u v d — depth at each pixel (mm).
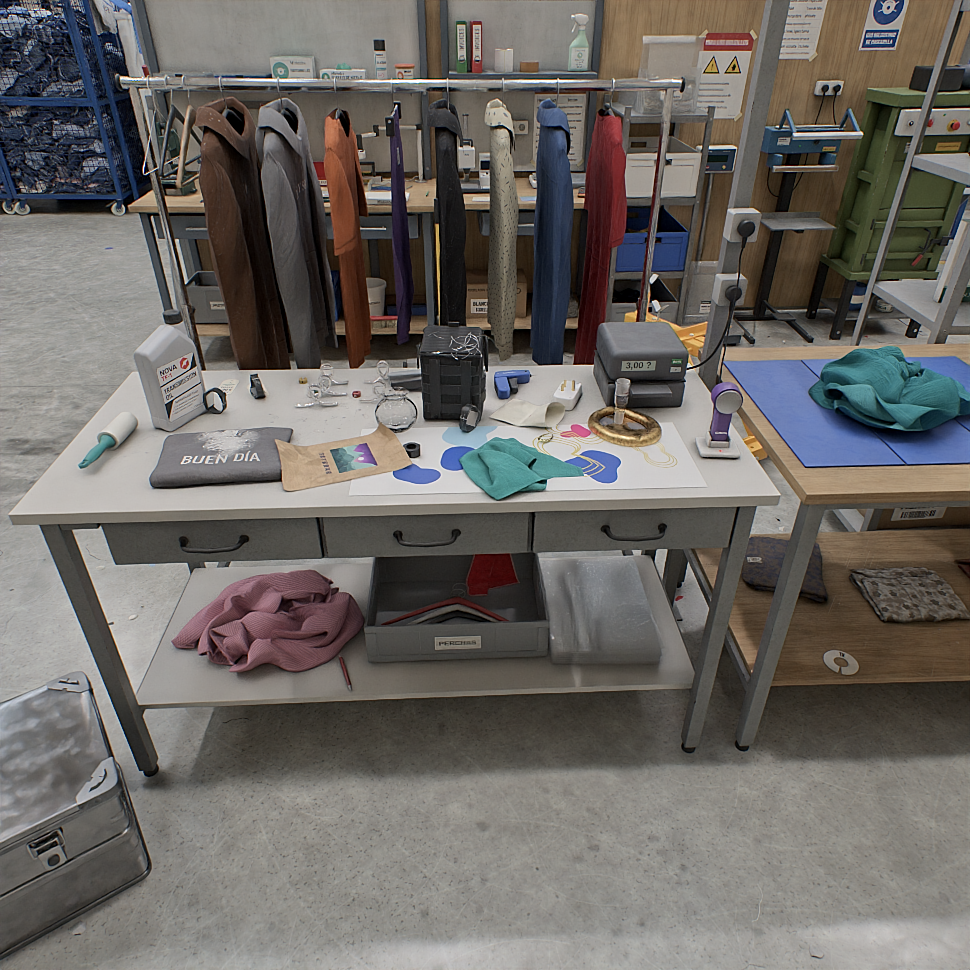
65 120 6857
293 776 2017
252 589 2162
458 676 2002
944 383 1766
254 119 4213
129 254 6196
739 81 4263
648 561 2422
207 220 1862
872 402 1807
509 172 1919
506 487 1552
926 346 2254
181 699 1936
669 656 2068
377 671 2017
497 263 2117
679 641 2117
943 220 4329
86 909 1722
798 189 4608
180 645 2081
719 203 4628
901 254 4415
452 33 4034
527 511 1558
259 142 1940
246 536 1588
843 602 2261
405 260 2184
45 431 3636
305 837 1871
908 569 2362
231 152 1961
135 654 2394
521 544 1642
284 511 1527
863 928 1700
